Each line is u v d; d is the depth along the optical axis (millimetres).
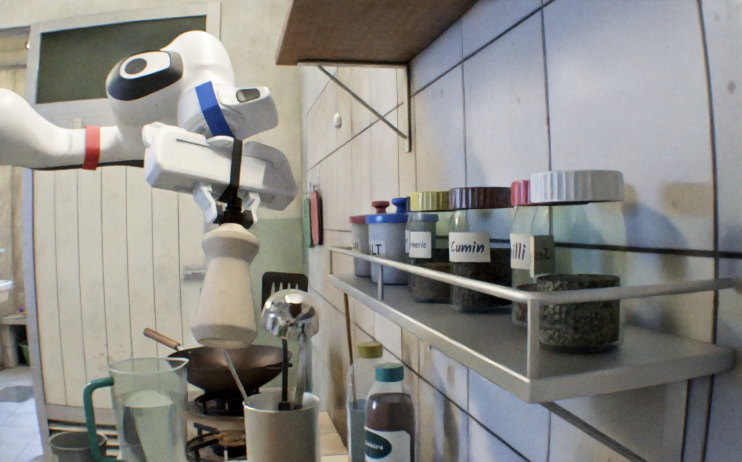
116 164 910
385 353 1115
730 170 309
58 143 864
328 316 1803
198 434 1292
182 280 2271
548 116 519
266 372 1487
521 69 564
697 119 335
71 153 870
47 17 2313
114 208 2267
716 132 319
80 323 2267
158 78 806
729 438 302
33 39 2254
